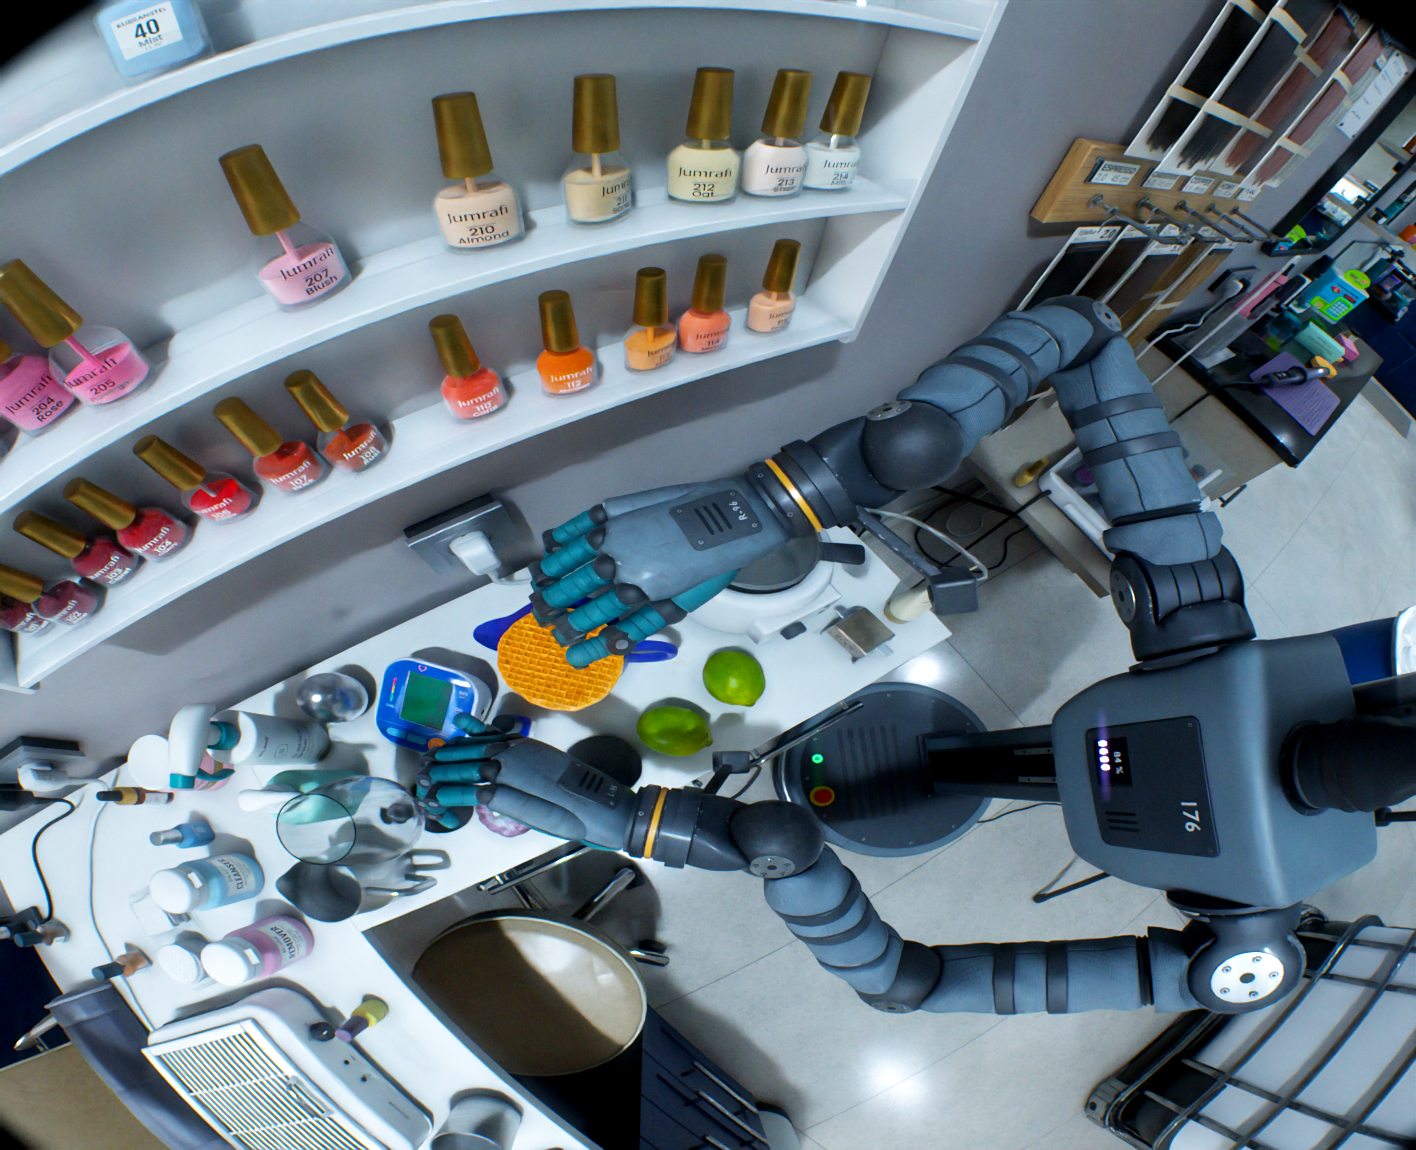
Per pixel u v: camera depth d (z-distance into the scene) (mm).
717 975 1063
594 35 134
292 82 102
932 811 1052
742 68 176
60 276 116
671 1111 585
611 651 309
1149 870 344
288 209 140
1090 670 1442
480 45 121
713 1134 597
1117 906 1173
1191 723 320
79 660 321
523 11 89
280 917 425
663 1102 599
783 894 325
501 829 474
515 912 734
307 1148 258
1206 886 289
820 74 192
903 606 579
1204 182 408
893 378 652
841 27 160
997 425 316
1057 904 1173
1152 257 442
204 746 349
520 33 122
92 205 100
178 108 86
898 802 1055
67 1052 365
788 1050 988
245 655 474
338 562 436
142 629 347
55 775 361
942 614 298
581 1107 577
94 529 235
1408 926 1109
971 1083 950
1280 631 1570
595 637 310
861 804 1047
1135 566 377
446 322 242
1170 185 397
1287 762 267
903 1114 907
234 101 97
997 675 1412
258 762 413
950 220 382
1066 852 1231
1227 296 874
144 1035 319
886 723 1119
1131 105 274
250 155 110
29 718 322
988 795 859
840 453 293
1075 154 323
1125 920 1156
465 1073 386
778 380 531
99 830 432
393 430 312
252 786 487
